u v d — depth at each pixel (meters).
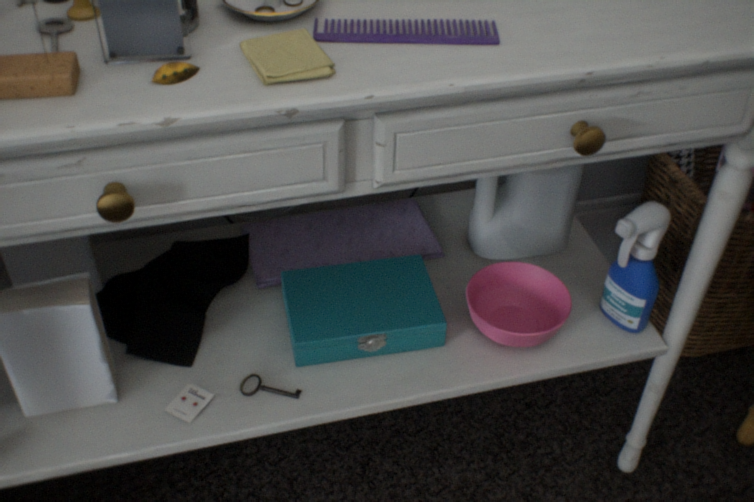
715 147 1.586
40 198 0.713
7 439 0.988
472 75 0.739
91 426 1.005
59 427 1.003
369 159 0.790
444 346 1.116
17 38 0.771
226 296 1.178
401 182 0.806
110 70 0.731
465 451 1.350
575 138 0.798
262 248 1.240
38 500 1.265
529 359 1.102
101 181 0.717
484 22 0.815
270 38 0.765
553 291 1.148
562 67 0.755
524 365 1.094
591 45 0.788
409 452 1.346
